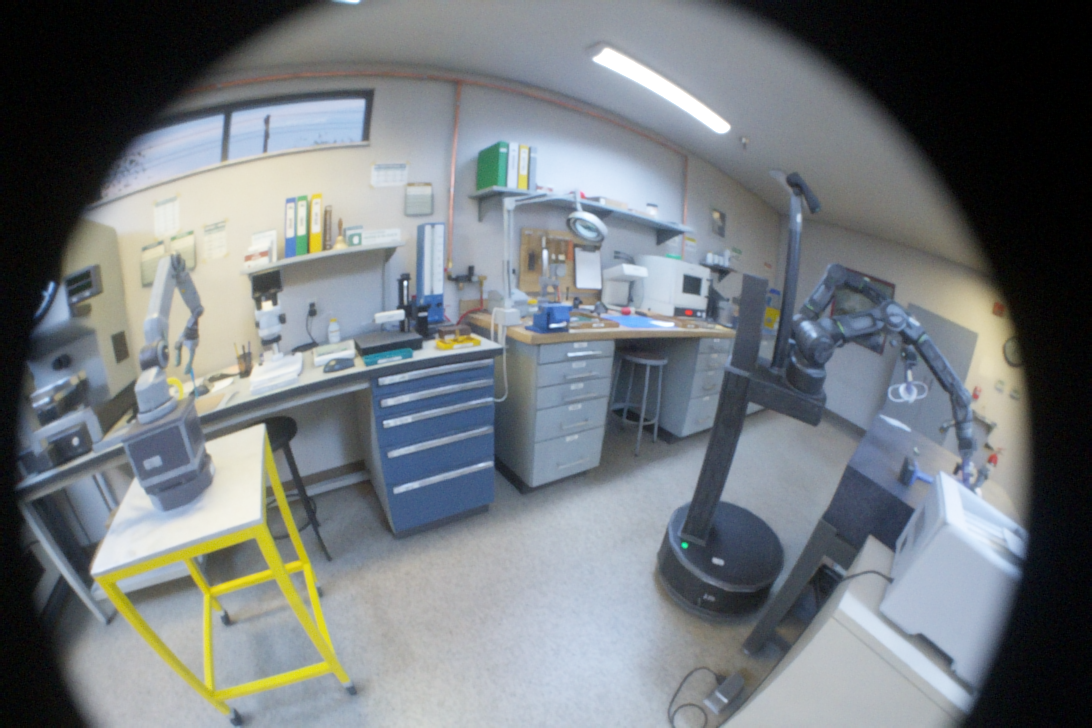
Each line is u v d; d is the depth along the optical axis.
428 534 1.814
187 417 0.622
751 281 0.935
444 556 1.694
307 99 0.968
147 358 0.525
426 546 1.742
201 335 1.296
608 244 2.358
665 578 1.486
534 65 1.171
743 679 1.028
